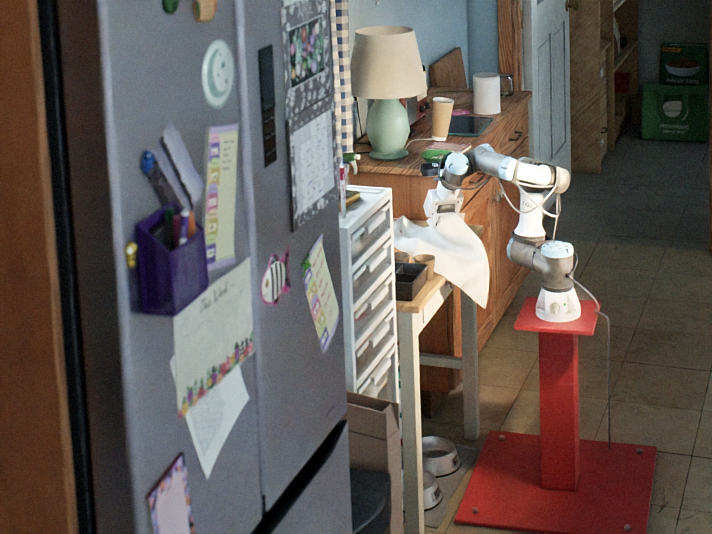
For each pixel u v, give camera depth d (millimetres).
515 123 4921
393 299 3354
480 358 4682
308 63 2308
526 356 4686
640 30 8113
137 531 1774
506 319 5022
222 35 1983
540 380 3714
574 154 6924
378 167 4141
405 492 3521
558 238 5915
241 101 2067
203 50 1924
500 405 4316
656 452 3963
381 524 2710
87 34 1669
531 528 3563
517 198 5018
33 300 1716
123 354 1733
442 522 3632
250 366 2103
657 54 8102
